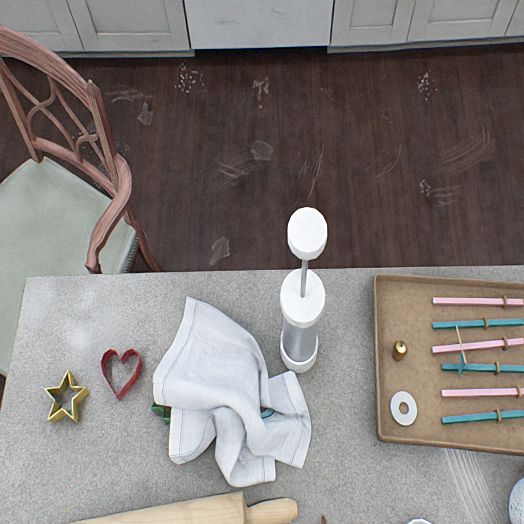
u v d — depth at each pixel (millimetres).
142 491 840
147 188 2139
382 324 925
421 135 2201
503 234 2028
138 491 841
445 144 2182
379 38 2224
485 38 2340
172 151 2202
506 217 2054
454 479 837
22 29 2204
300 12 2124
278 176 2146
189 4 2095
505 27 2208
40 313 952
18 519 833
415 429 860
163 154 2197
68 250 1498
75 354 923
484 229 2038
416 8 2127
